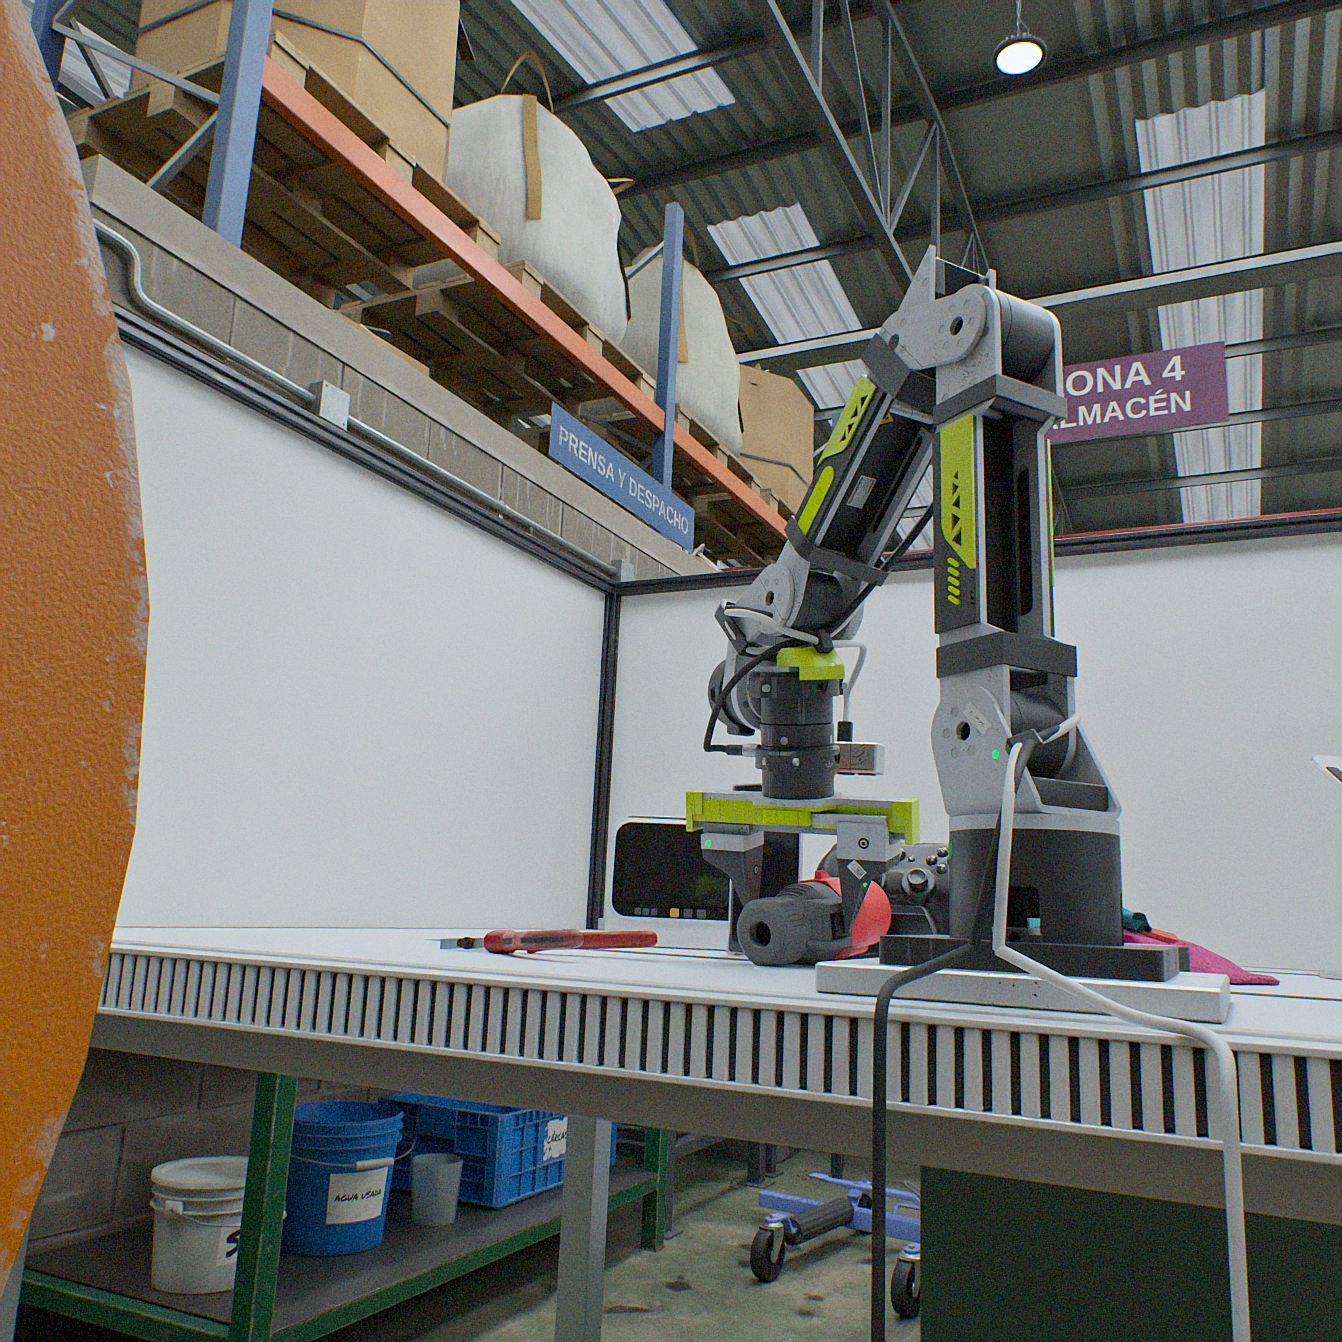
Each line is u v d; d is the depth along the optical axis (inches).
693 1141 138.71
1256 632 56.56
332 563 51.10
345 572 51.82
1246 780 55.42
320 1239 92.32
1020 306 28.33
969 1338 58.03
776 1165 169.40
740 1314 106.47
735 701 35.90
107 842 6.41
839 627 34.25
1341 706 54.26
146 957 30.00
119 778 6.50
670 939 44.14
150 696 42.15
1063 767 26.61
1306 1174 19.09
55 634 6.19
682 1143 136.06
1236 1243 16.94
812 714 33.96
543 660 66.34
